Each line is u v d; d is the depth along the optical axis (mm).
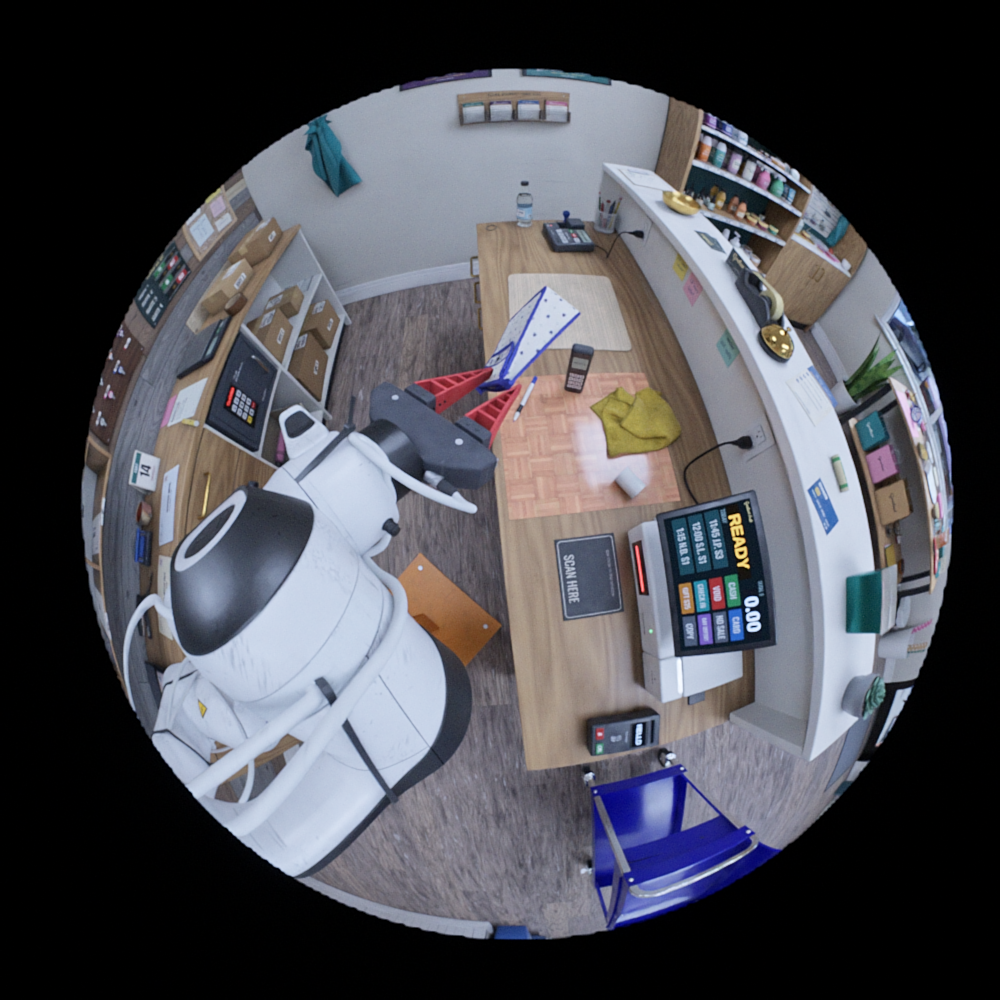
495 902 828
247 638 70
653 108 515
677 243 544
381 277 1714
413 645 138
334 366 1669
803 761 1005
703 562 470
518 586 641
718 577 452
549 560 653
